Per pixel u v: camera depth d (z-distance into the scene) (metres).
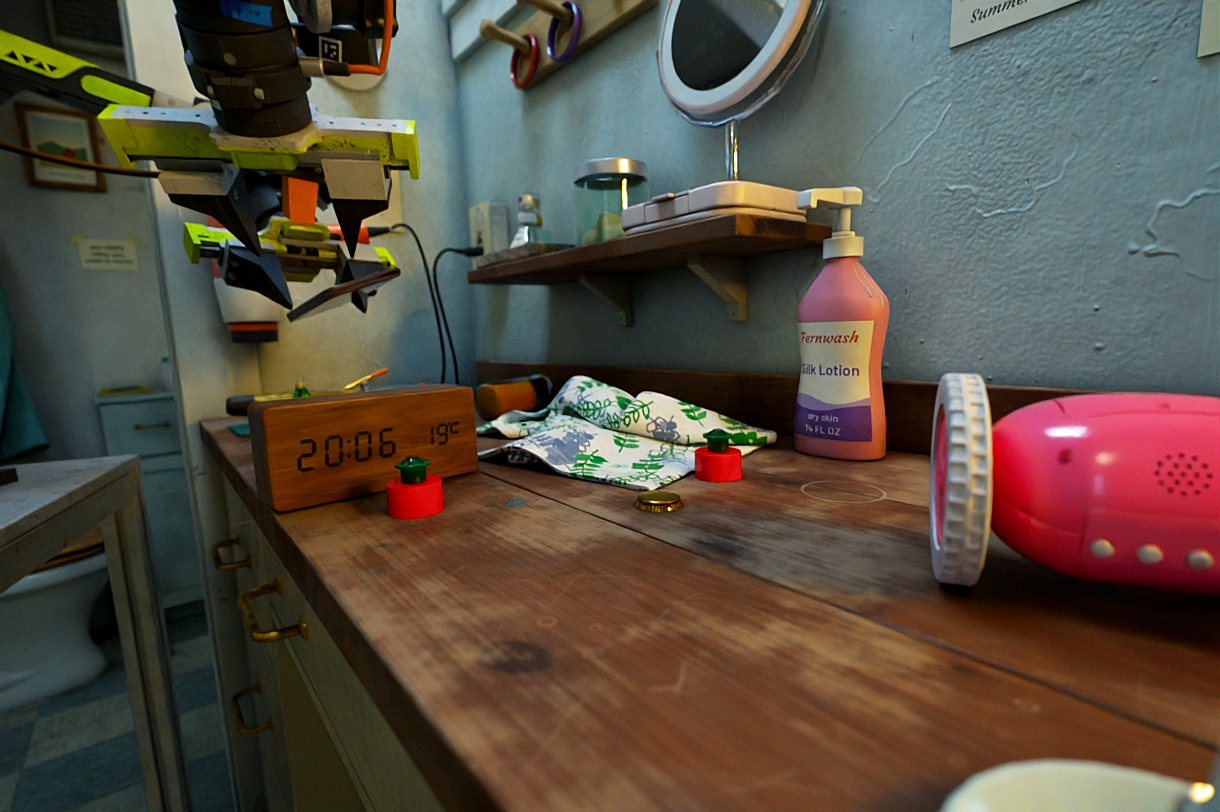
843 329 0.457
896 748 0.155
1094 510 0.202
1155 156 0.365
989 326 0.447
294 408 0.377
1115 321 0.389
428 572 0.279
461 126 1.074
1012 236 0.429
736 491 0.395
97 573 1.636
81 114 1.896
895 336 0.504
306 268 0.594
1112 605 0.225
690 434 0.521
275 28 0.342
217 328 0.858
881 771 0.147
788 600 0.239
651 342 0.744
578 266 0.646
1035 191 0.415
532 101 0.887
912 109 0.471
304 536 0.336
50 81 0.538
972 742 0.156
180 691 1.620
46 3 1.789
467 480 0.450
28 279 1.870
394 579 0.273
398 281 1.032
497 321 1.055
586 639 0.214
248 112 0.351
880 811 0.135
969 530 0.211
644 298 0.745
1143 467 0.196
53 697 1.606
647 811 0.137
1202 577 0.197
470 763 0.155
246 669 0.925
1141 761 0.147
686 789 0.143
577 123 0.808
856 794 0.140
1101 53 0.379
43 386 1.916
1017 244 0.427
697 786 0.144
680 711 0.172
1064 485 0.207
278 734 0.693
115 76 0.550
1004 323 0.439
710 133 0.632
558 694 0.182
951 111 0.450
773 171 0.577
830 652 0.200
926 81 0.461
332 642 0.373
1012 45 0.415
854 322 0.451
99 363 1.996
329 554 0.307
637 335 0.764
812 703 0.174
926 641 0.208
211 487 0.873
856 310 0.450
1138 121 0.369
